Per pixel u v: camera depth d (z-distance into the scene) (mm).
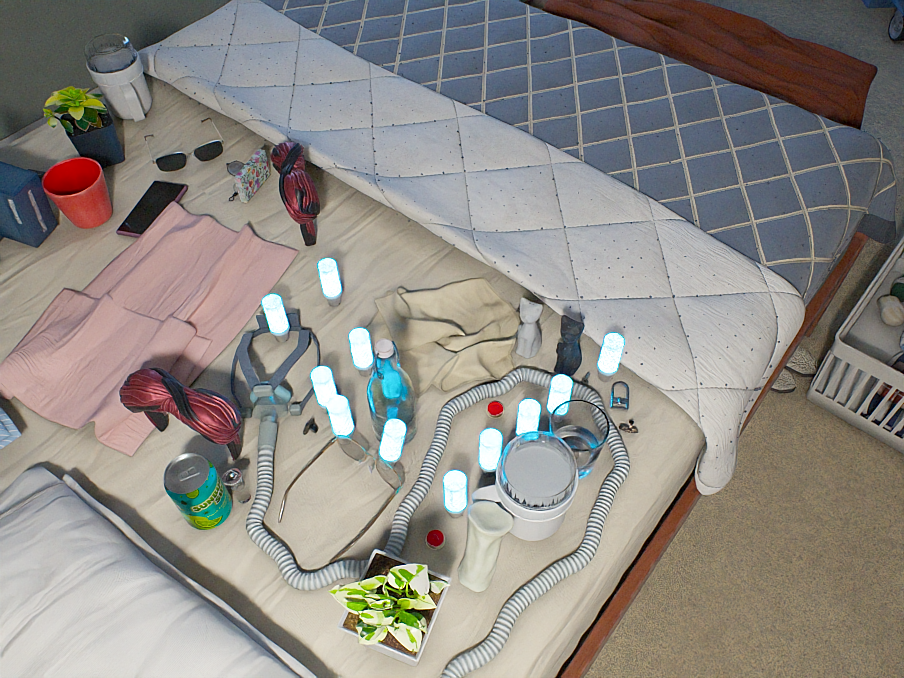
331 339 1249
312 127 1550
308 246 1382
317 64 1687
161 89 1692
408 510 1035
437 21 1828
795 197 1423
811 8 3075
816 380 1847
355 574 984
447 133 1534
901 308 2031
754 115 1580
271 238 1393
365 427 1140
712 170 1474
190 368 1207
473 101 1628
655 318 1227
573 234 1353
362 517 1054
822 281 1504
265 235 1399
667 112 1591
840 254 1558
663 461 1111
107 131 1467
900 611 1591
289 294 1311
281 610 974
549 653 968
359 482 1087
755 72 1933
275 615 971
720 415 1154
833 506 1739
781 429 1866
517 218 1378
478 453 1112
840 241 1418
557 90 1648
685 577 1642
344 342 1244
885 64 2824
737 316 1228
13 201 1280
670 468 1119
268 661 850
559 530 1038
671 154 1508
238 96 1588
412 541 1032
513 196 1413
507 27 1804
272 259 1357
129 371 1169
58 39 2451
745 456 1822
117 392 1134
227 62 1703
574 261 1312
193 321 1269
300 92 1629
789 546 1682
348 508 1062
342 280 1329
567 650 1088
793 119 1570
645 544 1451
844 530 1703
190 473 977
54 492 1000
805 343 2028
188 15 2787
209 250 1374
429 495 1073
